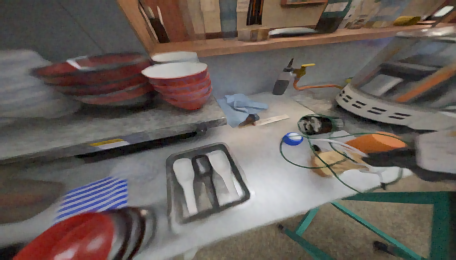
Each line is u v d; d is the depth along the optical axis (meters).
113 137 0.242
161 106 0.319
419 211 0.767
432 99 0.272
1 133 0.264
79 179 0.295
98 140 0.238
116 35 0.299
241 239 0.708
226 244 0.695
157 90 0.234
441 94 0.259
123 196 0.254
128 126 0.261
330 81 0.660
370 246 0.662
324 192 0.248
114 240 0.131
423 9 2.422
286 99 0.537
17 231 0.223
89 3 0.248
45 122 0.288
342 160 0.249
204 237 0.204
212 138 0.378
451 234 0.235
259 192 0.253
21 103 0.221
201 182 0.273
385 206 0.795
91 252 0.152
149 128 0.253
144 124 0.264
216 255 0.664
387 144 0.239
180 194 0.253
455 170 0.128
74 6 0.246
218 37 1.939
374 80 0.330
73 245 0.154
